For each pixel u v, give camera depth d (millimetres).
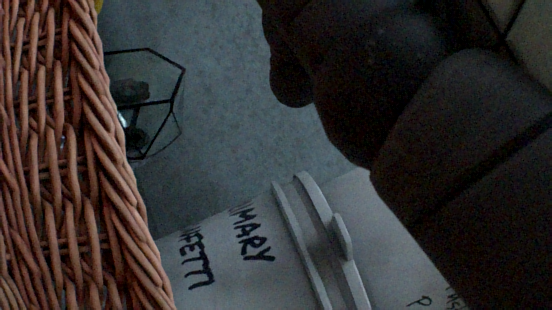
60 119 161
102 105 163
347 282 287
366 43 51
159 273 152
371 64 50
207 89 539
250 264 304
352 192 340
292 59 112
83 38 170
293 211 324
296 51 63
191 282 305
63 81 173
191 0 542
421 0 115
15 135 150
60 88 164
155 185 531
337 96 53
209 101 538
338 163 545
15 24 171
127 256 150
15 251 136
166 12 539
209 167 536
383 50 51
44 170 155
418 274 301
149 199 530
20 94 155
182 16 540
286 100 118
